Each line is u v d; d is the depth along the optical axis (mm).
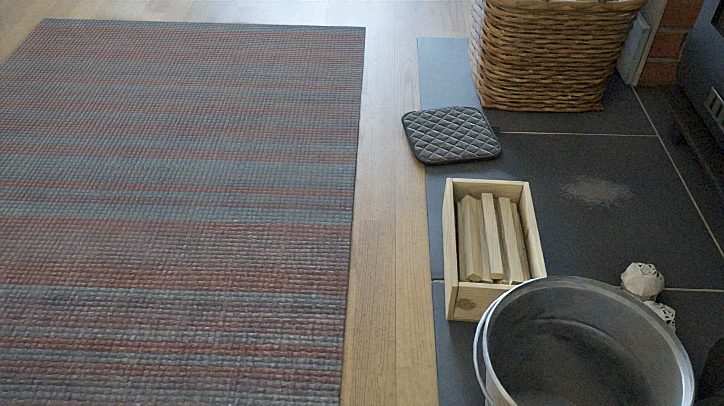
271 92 1433
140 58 1544
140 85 1451
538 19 1211
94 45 1591
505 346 767
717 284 1011
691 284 1011
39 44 1592
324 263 1039
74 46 1586
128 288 997
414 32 1668
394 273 1030
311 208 1140
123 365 891
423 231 1104
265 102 1401
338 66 1522
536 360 821
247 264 1036
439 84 1463
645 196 1170
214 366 890
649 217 1128
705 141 1073
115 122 1339
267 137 1303
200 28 1666
